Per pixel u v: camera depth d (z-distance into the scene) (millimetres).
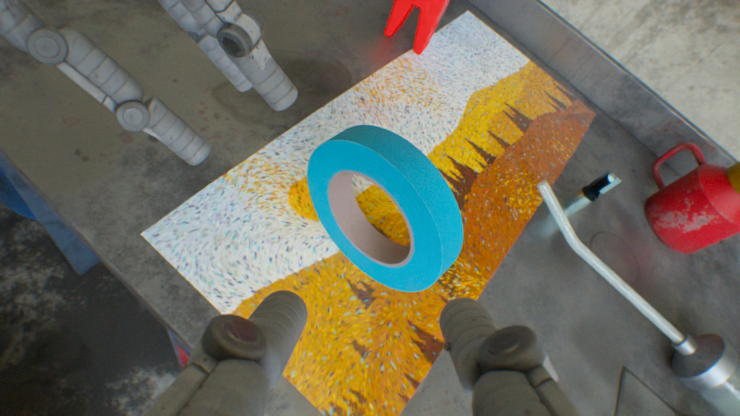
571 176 508
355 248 341
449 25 578
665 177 572
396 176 260
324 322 329
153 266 310
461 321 121
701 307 473
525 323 388
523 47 614
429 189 259
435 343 350
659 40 537
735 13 475
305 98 434
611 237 480
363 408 308
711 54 512
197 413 73
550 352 381
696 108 556
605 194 513
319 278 345
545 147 515
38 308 1033
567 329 399
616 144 572
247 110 404
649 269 475
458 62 542
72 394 973
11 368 958
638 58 564
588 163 531
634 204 522
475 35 588
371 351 330
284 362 106
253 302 319
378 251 336
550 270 427
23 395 942
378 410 310
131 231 316
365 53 497
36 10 383
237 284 322
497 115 516
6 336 984
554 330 394
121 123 197
